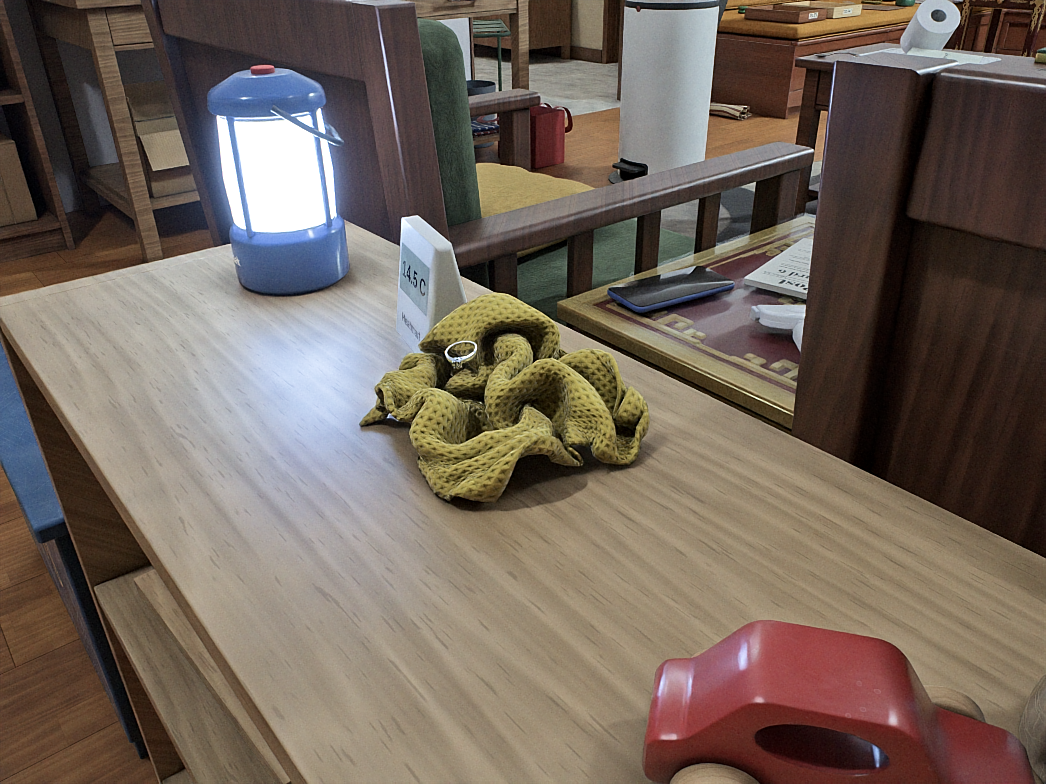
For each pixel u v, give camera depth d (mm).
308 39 925
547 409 492
